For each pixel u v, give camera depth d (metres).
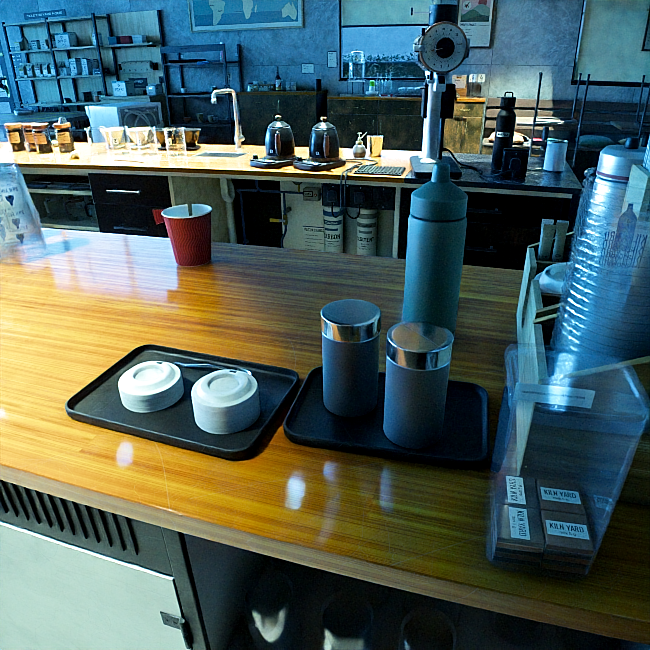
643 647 0.538
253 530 0.411
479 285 0.843
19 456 0.489
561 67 5.510
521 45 5.530
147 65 6.740
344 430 0.515
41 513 0.535
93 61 6.927
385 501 0.437
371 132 5.994
